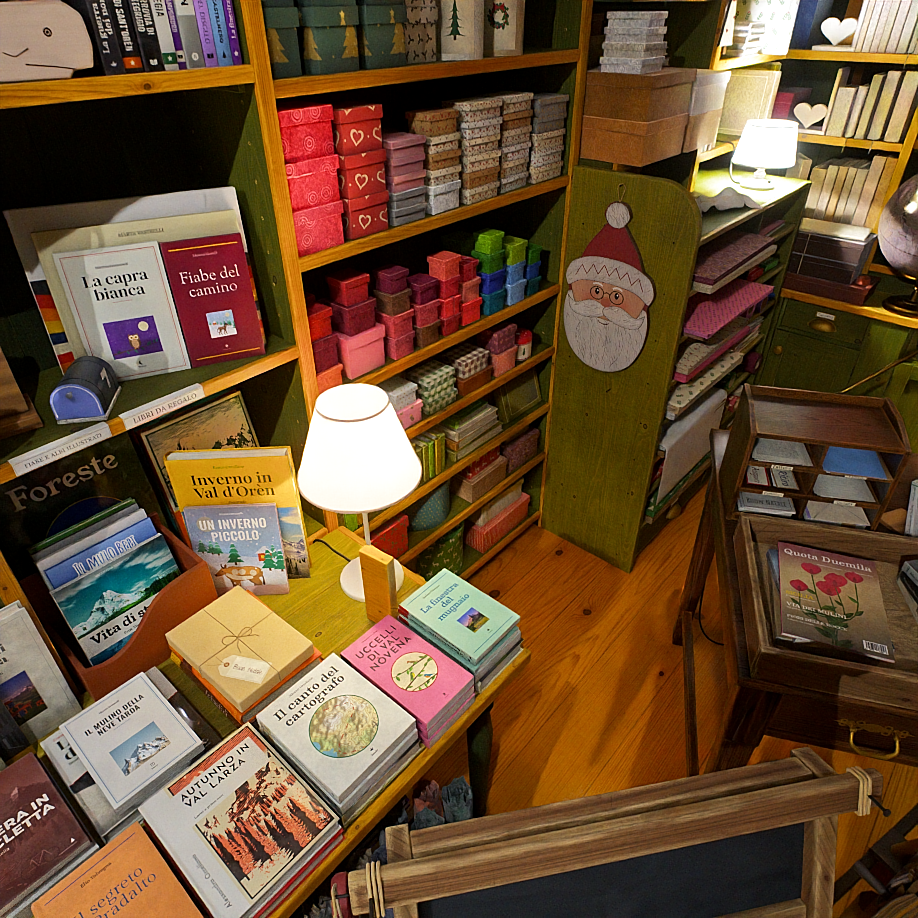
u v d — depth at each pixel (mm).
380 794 1083
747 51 2053
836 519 1369
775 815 553
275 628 1248
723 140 2274
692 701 1756
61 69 872
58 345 1180
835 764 1781
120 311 1166
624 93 1671
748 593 1189
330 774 1029
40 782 1042
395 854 526
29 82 850
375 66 1242
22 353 1218
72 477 1302
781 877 609
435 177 1474
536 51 1604
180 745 1092
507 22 1455
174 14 955
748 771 586
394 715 1113
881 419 1335
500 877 520
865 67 2318
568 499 2408
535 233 1992
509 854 517
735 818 547
